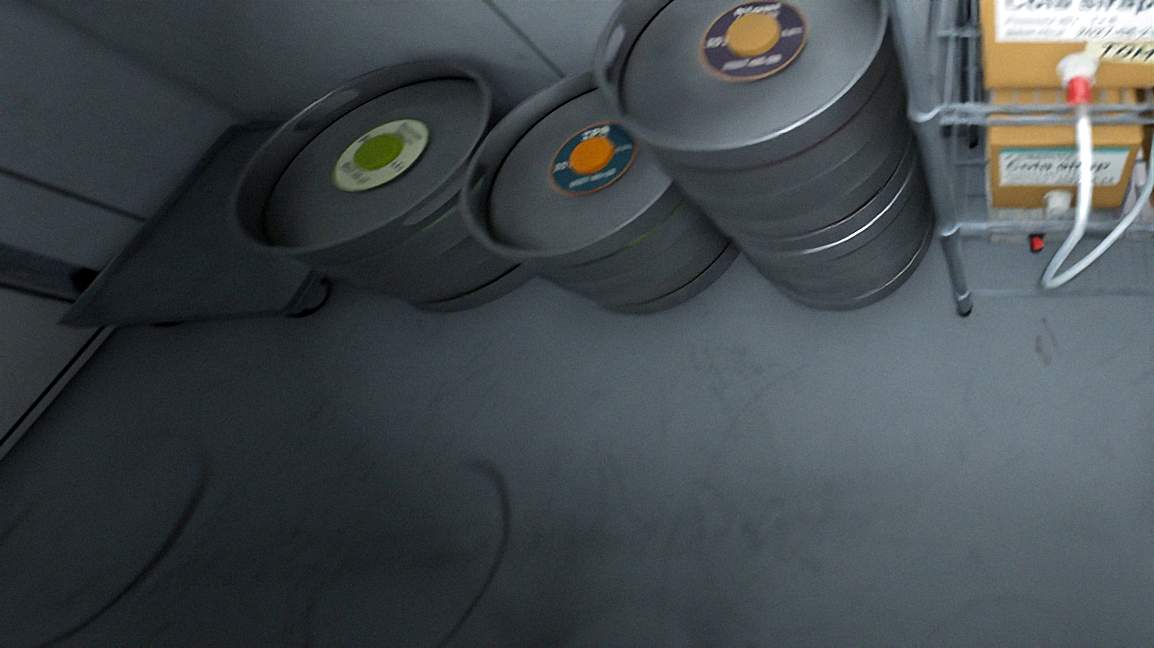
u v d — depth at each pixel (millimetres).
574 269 1058
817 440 1140
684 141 733
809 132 773
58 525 1048
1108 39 612
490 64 1286
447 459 1113
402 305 1279
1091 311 1291
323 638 965
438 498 1078
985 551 1043
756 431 1147
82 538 1037
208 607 986
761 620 985
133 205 1249
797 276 1104
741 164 764
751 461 1118
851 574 1022
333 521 1056
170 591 997
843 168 880
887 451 1130
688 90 824
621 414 1161
